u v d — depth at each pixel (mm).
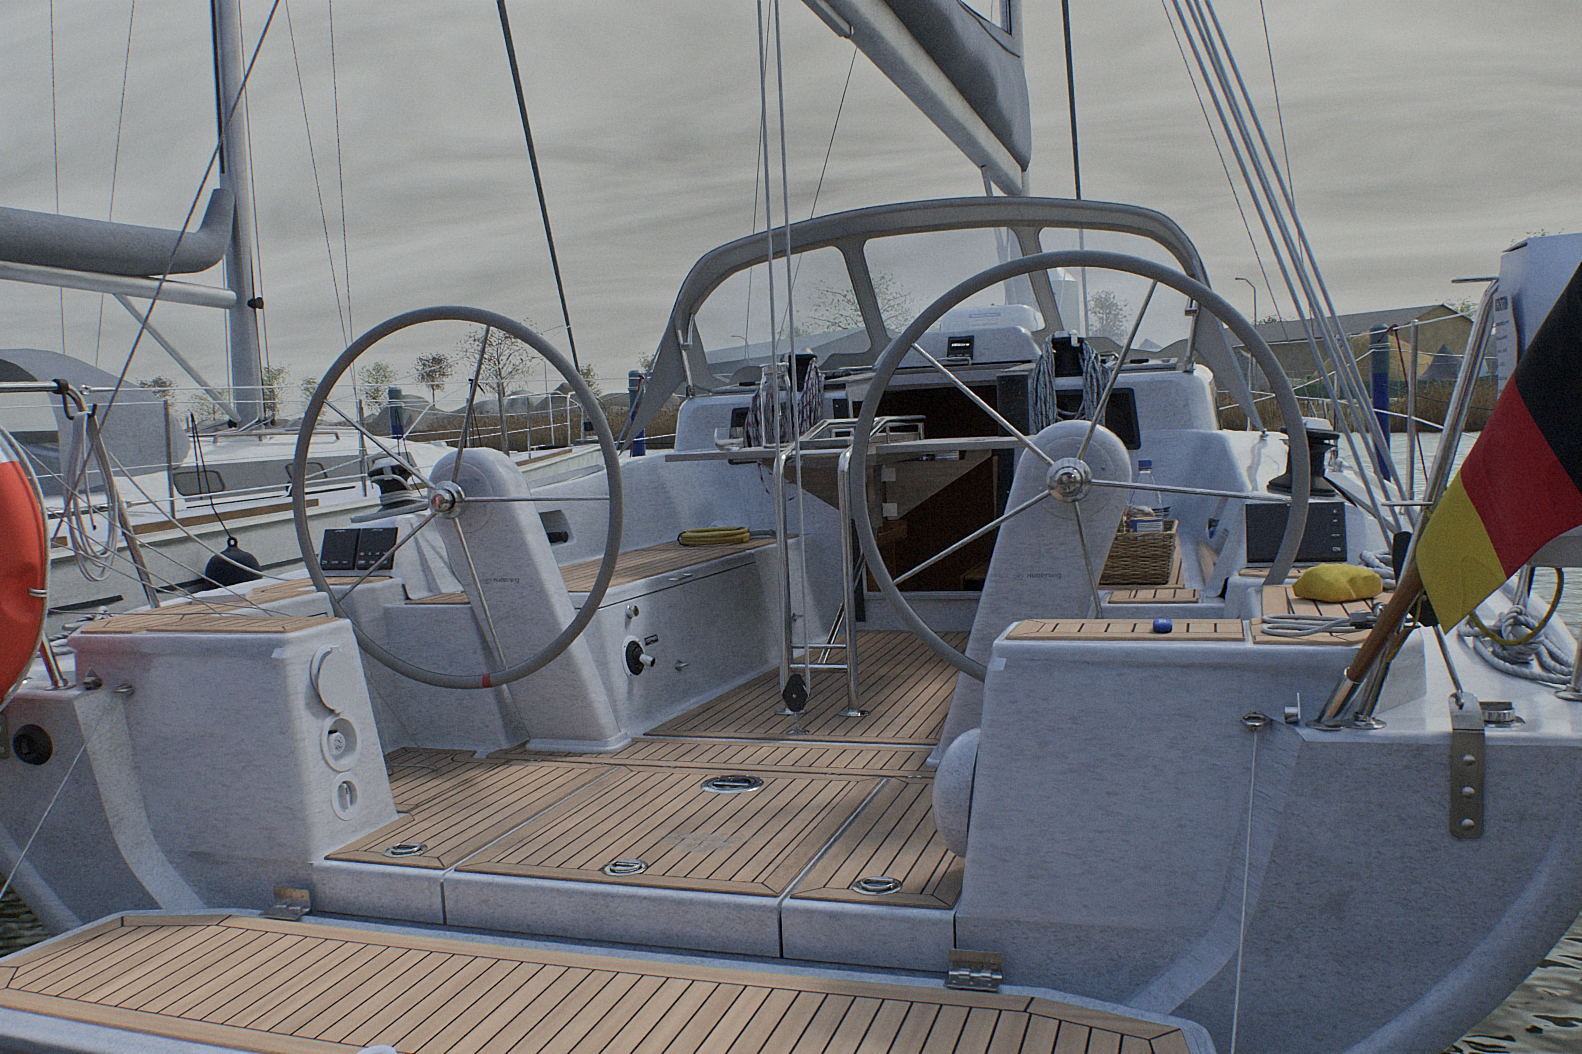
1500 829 1688
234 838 2459
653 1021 1882
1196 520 4129
